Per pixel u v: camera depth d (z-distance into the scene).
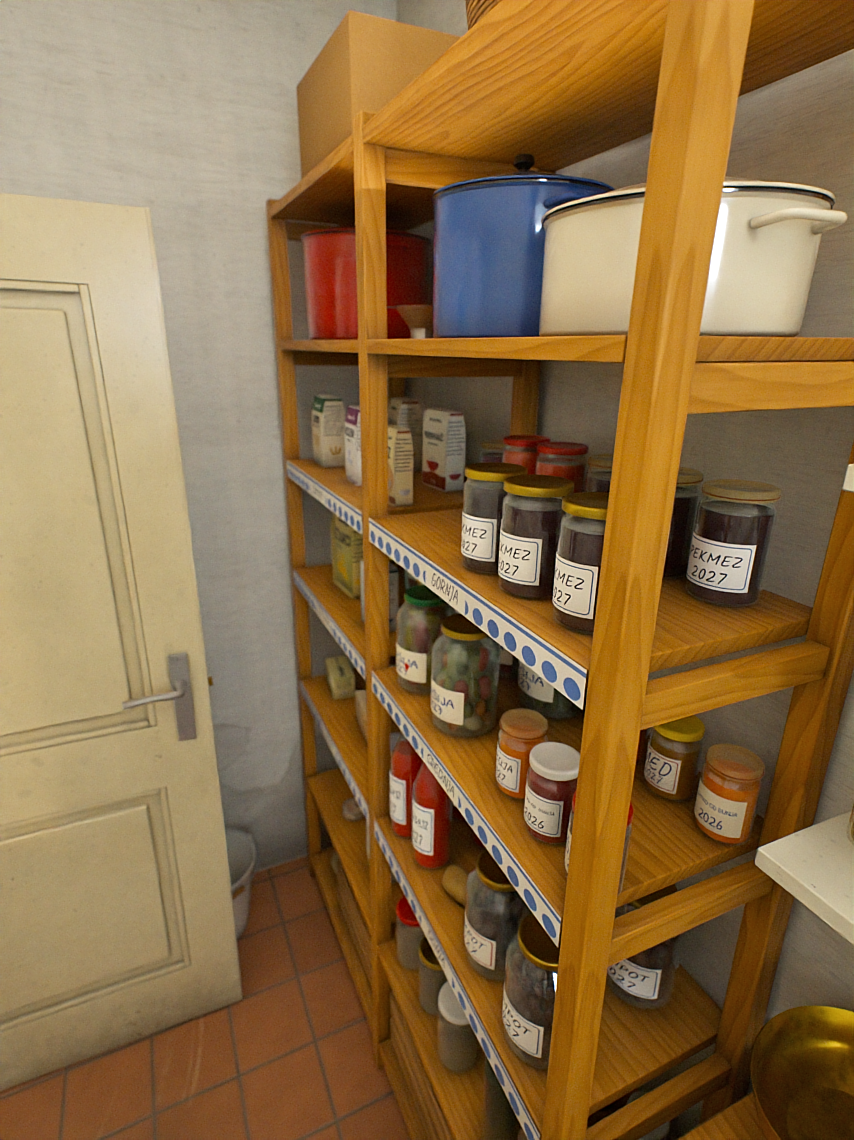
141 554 1.338
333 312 1.414
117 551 1.329
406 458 1.225
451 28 1.404
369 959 1.734
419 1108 1.469
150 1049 1.717
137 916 1.615
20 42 1.365
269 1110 1.585
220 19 1.489
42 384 1.182
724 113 0.447
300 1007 1.821
